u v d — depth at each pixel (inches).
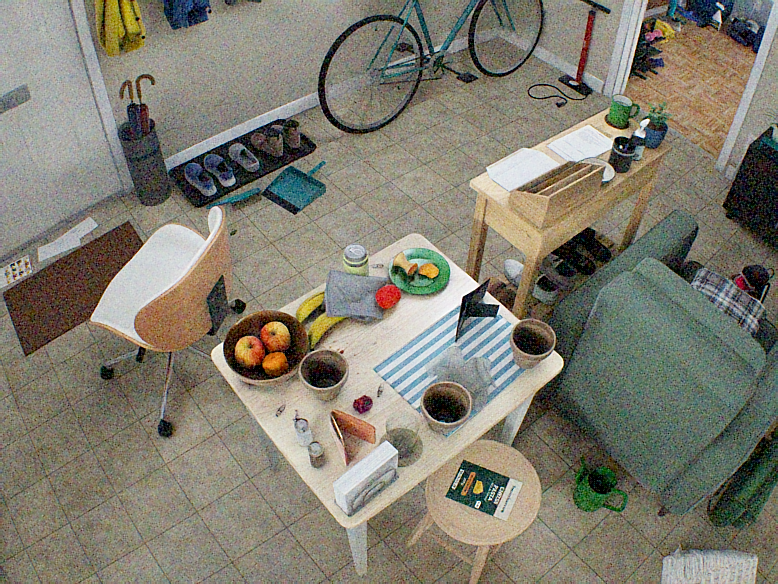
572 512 79.94
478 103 141.32
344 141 130.80
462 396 55.45
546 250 74.60
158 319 68.98
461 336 63.42
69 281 104.92
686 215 84.34
